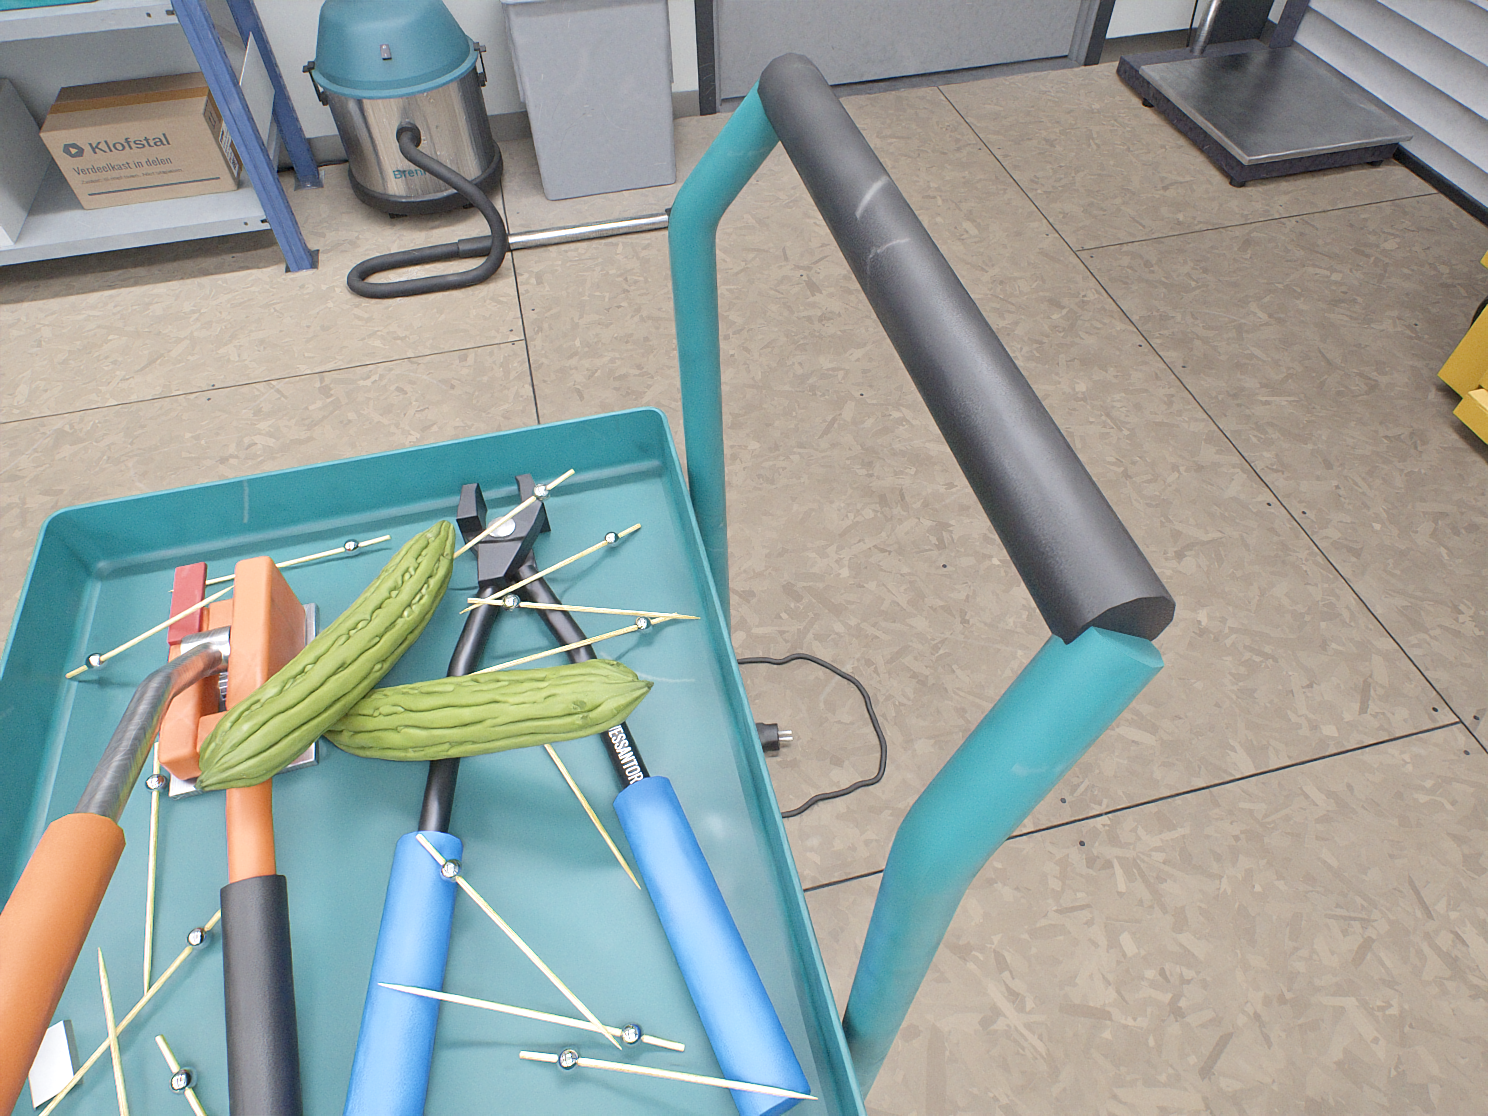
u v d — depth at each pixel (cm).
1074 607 20.2
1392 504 161.6
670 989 40.0
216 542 55.8
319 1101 37.5
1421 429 173.3
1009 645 144.1
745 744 45.9
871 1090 106.3
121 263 211.0
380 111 196.4
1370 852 123.1
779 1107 35.5
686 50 239.1
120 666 50.6
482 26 223.5
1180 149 238.6
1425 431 172.9
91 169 193.5
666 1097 37.4
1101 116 250.0
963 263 208.0
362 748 44.4
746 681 140.4
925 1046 109.1
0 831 42.7
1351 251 209.5
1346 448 170.3
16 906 28.0
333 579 54.2
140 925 41.9
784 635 145.6
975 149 239.6
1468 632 144.8
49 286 205.7
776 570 153.8
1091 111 251.8
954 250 211.2
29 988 25.9
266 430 176.0
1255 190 226.0
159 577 54.4
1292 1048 108.6
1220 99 236.5
